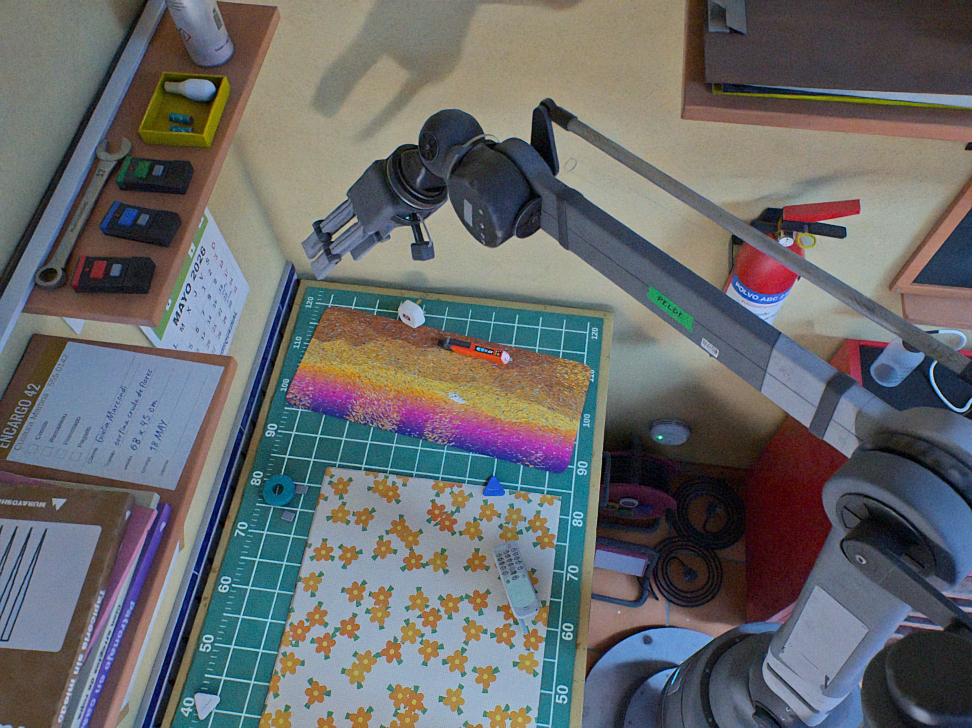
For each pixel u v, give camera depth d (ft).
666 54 3.589
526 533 4.650
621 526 7.559
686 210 4.488
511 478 4.820
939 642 1.377
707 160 4.127
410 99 4.037
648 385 6.399
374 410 5.047
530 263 5.143
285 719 4.196
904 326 2.160
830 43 2.748
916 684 1.332
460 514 4.712
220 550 4.651
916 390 4.938
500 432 4.958
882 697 1.411
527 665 4.301
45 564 2.376
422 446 4.931
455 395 5.088
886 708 1.393
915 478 1.980
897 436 2.092
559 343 5.269
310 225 5.110
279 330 5.446
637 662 6.882
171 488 2.673
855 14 2.816
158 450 2.740
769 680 3.499
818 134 3.877
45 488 2.491
